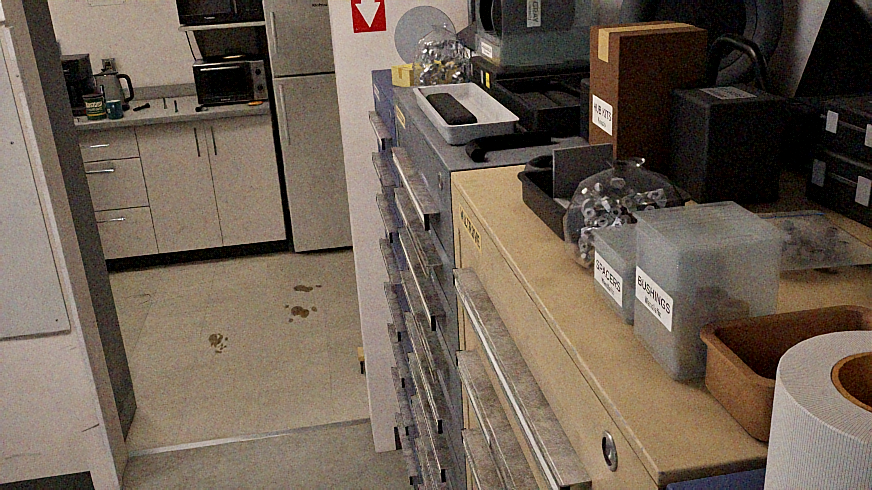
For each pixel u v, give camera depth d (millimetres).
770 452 466
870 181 899
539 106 1476
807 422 418
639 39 1056
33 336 2626
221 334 3978
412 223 1635
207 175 4674
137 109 4692
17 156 2412
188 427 3228
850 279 794
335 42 2462
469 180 1179
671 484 524
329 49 4469
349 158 2595
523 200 1060
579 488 733
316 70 4497
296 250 4844
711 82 1408
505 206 1061
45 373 2677
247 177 4717
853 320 629
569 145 1331
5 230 2481
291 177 4684
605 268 761
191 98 4976
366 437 3094
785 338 626
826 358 466
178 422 3266
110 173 4579
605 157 1044
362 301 2777
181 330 4045
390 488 2802
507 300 933
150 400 3437
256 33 4862
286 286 4482
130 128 4511
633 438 575
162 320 4166
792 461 435
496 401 1056
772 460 462
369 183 2635
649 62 1068
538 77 1657
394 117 1954
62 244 2535
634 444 574
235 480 2893
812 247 816
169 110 4654
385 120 2210
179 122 4544
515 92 1626
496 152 1316
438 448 1646
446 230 1345
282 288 4460
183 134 4571
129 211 4671
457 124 1434
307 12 4382
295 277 4594
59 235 2516
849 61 1359
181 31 4946
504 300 949
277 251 4984
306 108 4560
